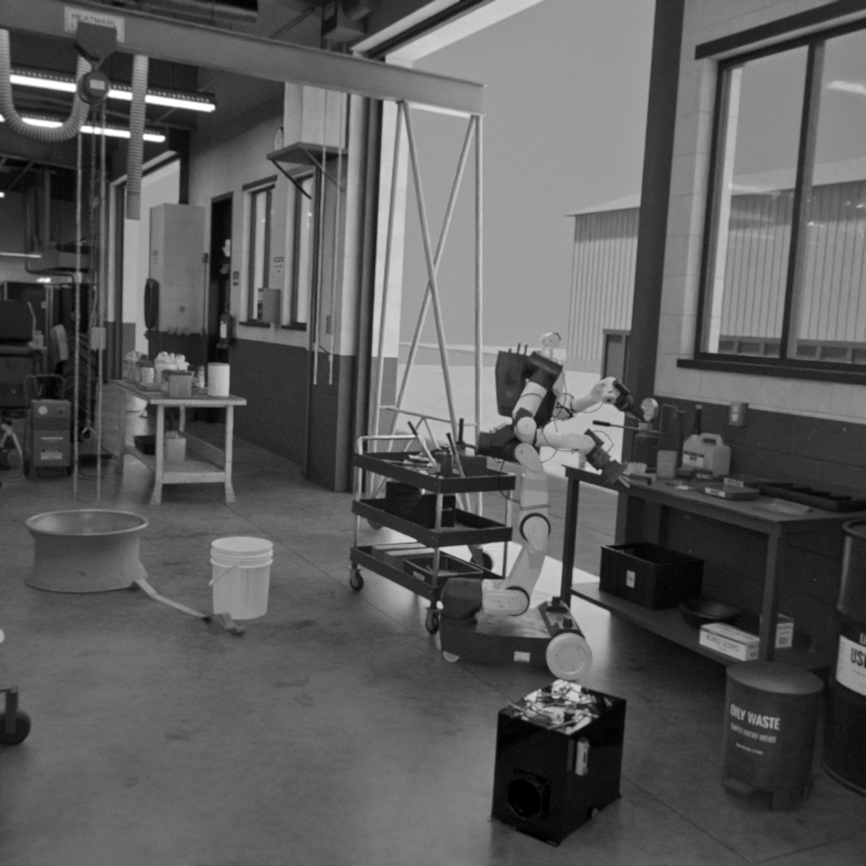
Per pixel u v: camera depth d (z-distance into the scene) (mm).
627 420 5311
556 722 2989
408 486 5512
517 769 3042
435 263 6773
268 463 10142
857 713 3405
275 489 8670
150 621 4854
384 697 4041
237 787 3211
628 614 4530
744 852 2975
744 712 3252
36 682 4002
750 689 3232
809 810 3263
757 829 3118
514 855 2889
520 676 4367
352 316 8559
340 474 8695
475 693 4138
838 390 4244
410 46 7957
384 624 5006
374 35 7773
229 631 4767
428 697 4066
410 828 3010
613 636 5010
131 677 4111
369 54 8287
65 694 3896
